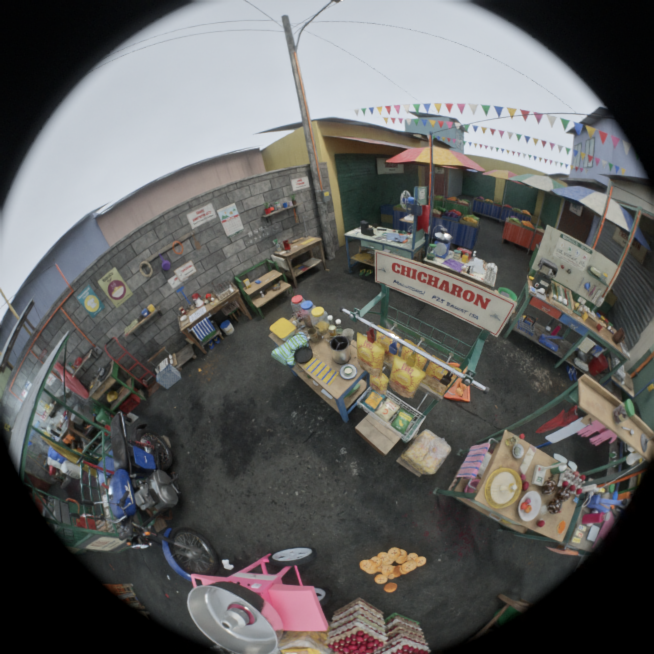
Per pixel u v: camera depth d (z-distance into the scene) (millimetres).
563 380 1230
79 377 1200
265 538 896
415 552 685
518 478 486
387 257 617
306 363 1372
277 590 302
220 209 2230
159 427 1706
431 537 752
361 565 675
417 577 493
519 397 1370
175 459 1411
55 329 788
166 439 1543
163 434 1636
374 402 1245
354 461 1393
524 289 1692
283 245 3189
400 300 2819
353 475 1302
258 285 2932
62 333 903
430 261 2250
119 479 528
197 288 2531
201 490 1189
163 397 2066
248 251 2918
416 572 534
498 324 427
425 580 448
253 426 1737
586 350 924
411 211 1945
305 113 1973
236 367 2347
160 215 1639
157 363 2378
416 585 431
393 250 2585
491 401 1465
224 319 3128
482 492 541
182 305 2440
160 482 906
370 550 780
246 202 2468
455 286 485
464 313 508
